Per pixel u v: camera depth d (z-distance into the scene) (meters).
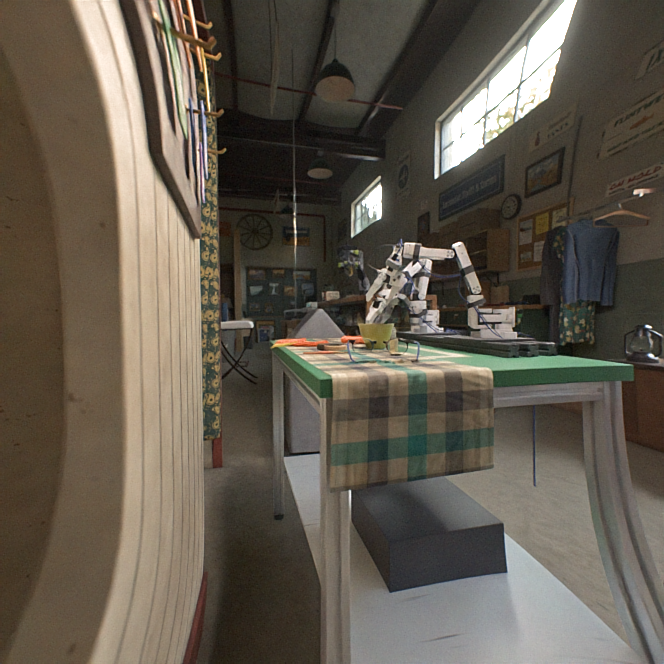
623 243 3.027
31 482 0.543
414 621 0.685
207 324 1.621
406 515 0.830
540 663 0.666
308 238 11.405
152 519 0.381
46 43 0.275
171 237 0.508
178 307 0.560
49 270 0.536
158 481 0.404
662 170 2.892
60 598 0.286
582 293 2.900
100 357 0.283
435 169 5.671
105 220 0.281
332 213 11.569
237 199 10.786
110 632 0.311
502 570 0.806
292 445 2.031
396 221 7.021
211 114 0.605
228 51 5.353
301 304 11.399
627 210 3.023
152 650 0.472
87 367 0.281
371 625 0.674
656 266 2.850
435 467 0.579
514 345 0.785
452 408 0.583
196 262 0.834
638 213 2.963
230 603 1.020
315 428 2.054
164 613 0.500
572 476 1.796
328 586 0.553
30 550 0.549
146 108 0.386
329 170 7.305
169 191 0.498
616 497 0.693
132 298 0.310
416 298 1.225
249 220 10.900
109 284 0.283
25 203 0.530
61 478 0.281
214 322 1.686
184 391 0.611
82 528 0.286
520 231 3.981
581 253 2.896
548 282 3.045
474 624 0.693
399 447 0.561
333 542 0.553
